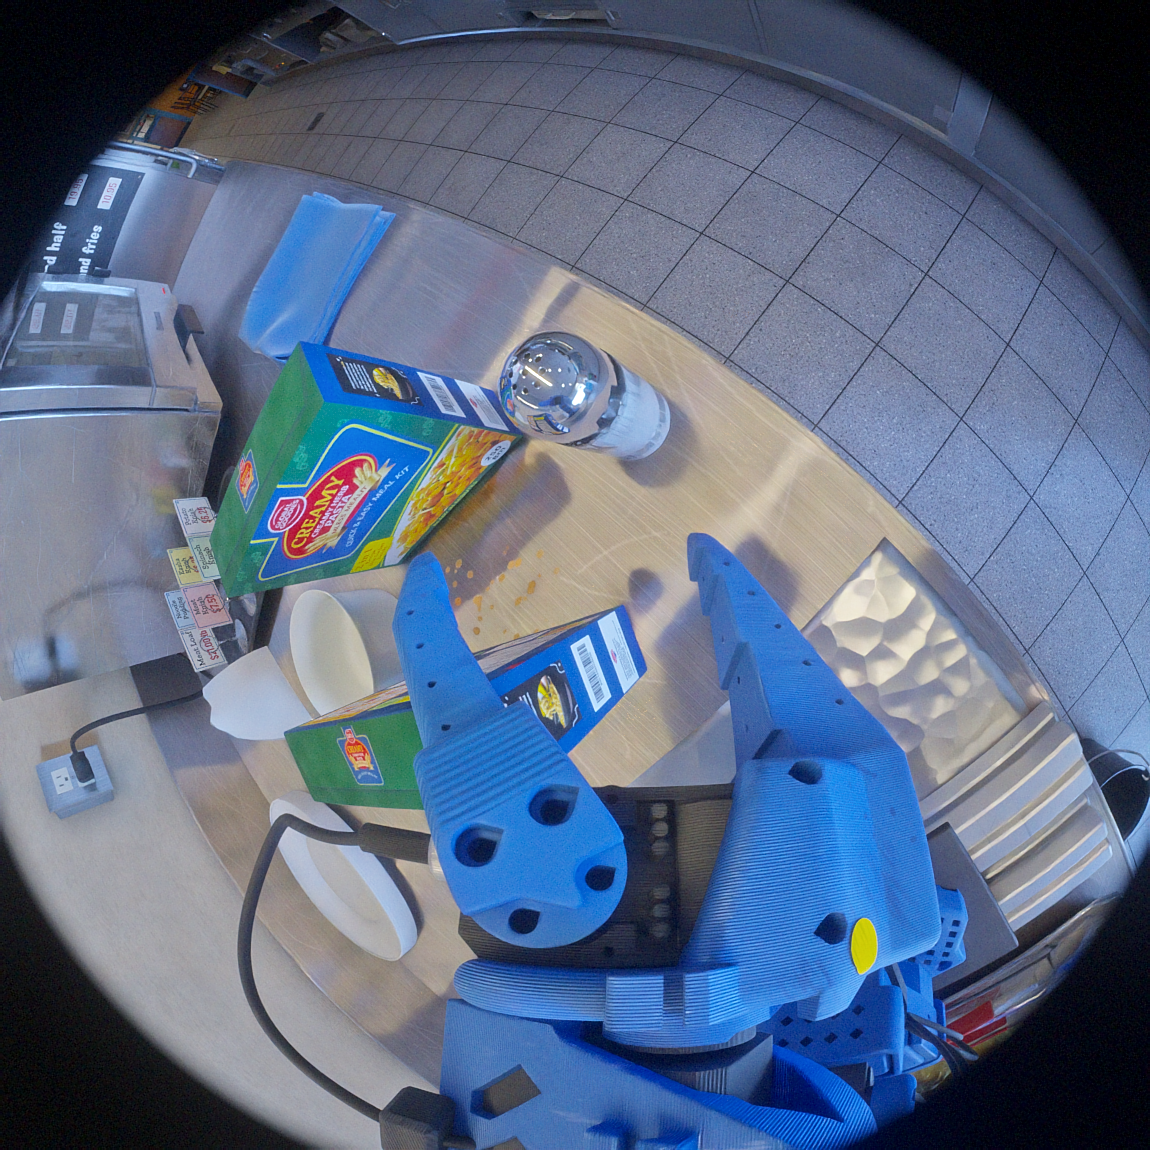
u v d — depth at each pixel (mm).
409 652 83
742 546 207
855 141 707
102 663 381
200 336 463
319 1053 280
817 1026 81
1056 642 707
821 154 766
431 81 1240
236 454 412
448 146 1252
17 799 214
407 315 276
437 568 106
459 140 1228
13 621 227
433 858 63
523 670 150
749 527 205
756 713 73
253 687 317
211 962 294
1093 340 523
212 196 476
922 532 866
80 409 223
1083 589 655
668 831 53
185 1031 188
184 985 241
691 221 972
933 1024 77
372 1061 308
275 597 398
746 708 79
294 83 1808
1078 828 106
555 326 231
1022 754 137
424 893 372
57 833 243
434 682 78
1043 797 116
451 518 279
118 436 273
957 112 377
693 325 1030
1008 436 723
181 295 523
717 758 226
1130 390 483
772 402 191
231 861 414
